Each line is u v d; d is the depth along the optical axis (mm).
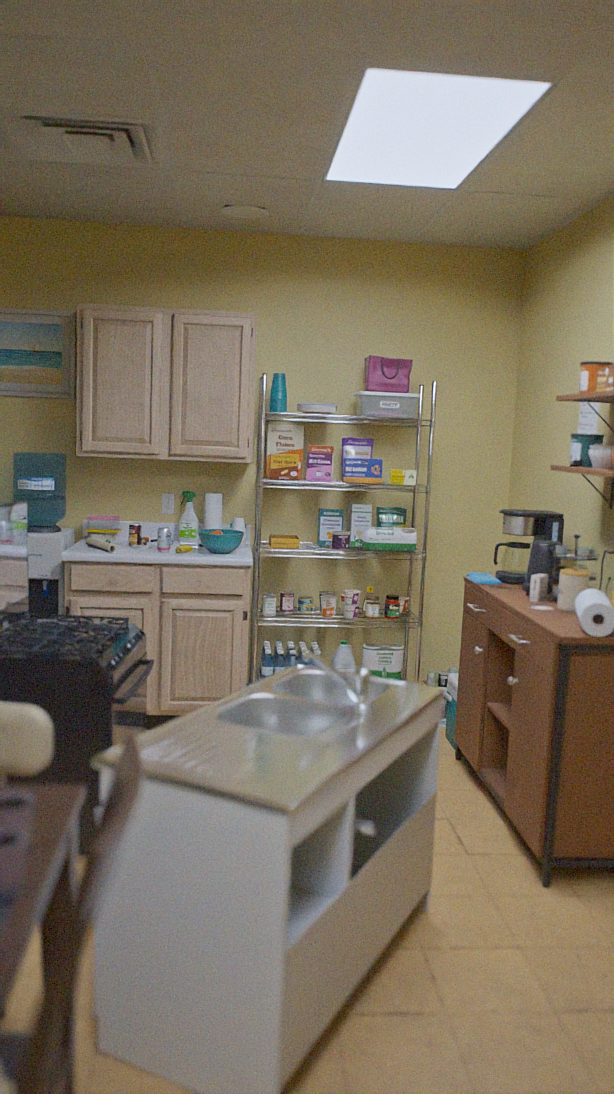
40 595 4696
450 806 3769
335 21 2315
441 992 2498
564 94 2731
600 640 2993
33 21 2389
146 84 2795
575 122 2964
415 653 5181
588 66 2522
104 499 4906
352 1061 2207
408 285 4890
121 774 1489
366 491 5026
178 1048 2087
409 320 4917
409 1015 2392
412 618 4899
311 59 2550
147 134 3320
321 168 3588
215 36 2433
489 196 3901
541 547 3808
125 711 3318
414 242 4861
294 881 2307
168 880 2049
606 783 3101
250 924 1960
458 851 3359
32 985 2450
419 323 4924
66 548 4644
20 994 2410
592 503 3919
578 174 3532
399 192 3903
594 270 3975
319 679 2983
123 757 1513
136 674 3490
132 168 3703
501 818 3670
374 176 3684
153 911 2078
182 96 2883
